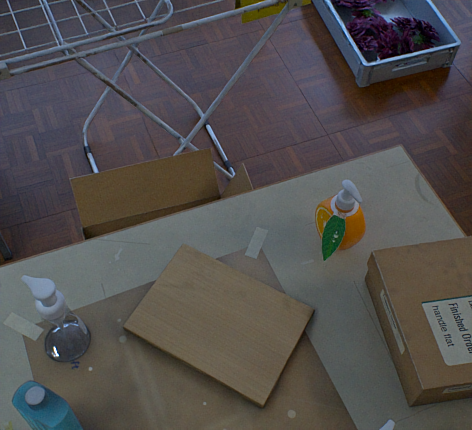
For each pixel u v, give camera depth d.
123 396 1.085
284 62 2.635
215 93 2.533
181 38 2.705
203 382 1.099
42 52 1.506
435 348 1.035
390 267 1.115
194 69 2.605
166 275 1.195
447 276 1.108
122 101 2.501
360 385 1.102
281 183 1.338
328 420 1.068
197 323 1.142
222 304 1.164
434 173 2.325
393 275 1.107
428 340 1.042
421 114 2.483
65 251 1.240
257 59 2.643
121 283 1.203
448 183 2.300
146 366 1.113
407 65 2.542
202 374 1.107
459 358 1.027
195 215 1.290
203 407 1.076
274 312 1.156
